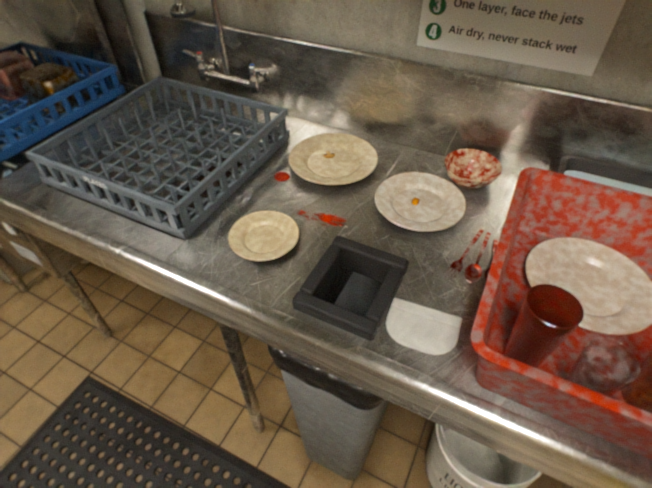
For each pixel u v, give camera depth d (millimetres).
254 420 1441
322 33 1206
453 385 750
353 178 1139
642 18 868
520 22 967
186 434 1521
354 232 1023
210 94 1339
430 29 1064
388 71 1154
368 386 760
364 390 841
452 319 839
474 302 876
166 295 918
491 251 977
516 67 1032
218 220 1055
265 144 1201
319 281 885
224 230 1030
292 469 1445
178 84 1375
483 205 1090
